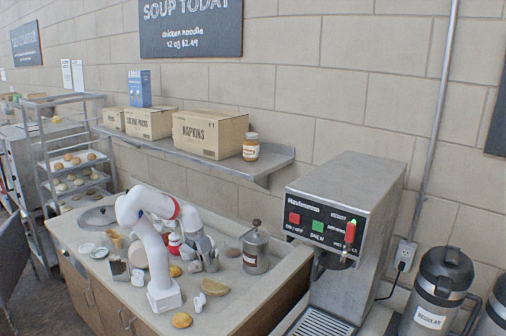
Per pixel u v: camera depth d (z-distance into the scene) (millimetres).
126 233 1721
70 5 2261
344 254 685
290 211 810
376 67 1039
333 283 1127
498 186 892
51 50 2720
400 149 1071
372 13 987
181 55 1589
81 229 1729
